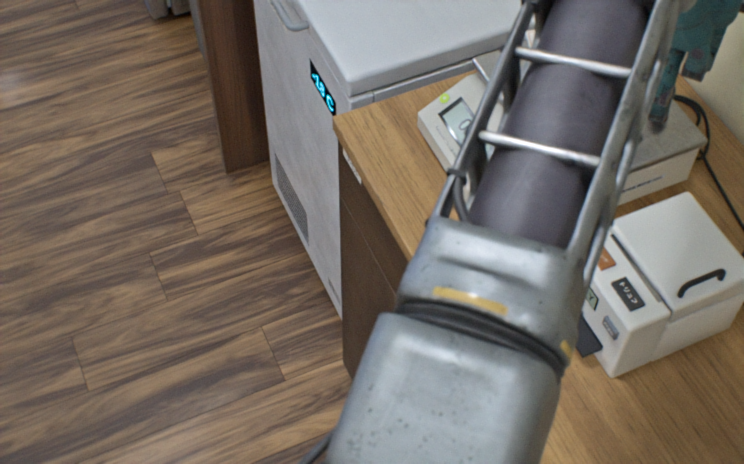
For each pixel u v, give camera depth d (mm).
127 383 2258
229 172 2621
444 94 1534
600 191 575
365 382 532
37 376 2266
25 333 2332
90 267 2443
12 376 2265
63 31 2933
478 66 1509
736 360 1341
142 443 2173
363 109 1603
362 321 1899
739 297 1296
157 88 2802
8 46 2894
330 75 1740
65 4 3003
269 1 1968
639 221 1317
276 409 2225
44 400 2231
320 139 1952
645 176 1442
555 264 547
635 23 652
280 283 2422
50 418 2205
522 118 619
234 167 2615
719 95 1587
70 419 2205
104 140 2686
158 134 2701
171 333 2336
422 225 1467
